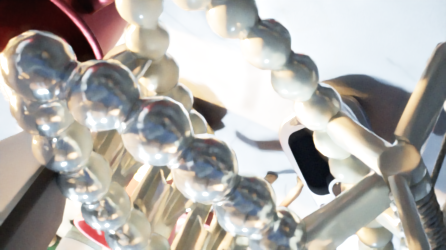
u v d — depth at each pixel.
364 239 0.086
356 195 0.053
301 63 0.063
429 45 0.246
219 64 0.320
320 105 0.066
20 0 0.268
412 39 0.246
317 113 0.066
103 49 0.234
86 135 0.056
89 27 0.212
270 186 0.050
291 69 0.063
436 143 0.309
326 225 0.053
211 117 0.379
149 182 0.082
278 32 0.061
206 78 0.338
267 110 0.345
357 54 0.269
